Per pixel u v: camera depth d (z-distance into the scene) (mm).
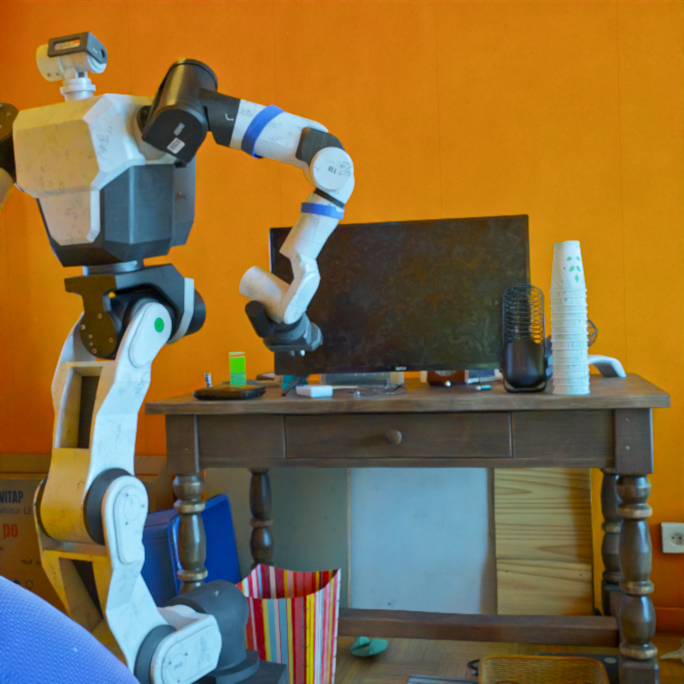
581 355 1908
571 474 2560
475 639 2245
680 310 2520
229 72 2899
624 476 1907
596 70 2565
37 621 353
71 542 1695
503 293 2080
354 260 2165
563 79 2592
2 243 3177
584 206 2587
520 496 2597
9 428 3196
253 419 2079
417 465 1998
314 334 1817
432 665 2367
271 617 2080
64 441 1643
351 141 2786
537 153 2621
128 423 1664
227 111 1538
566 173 2599
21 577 3032
